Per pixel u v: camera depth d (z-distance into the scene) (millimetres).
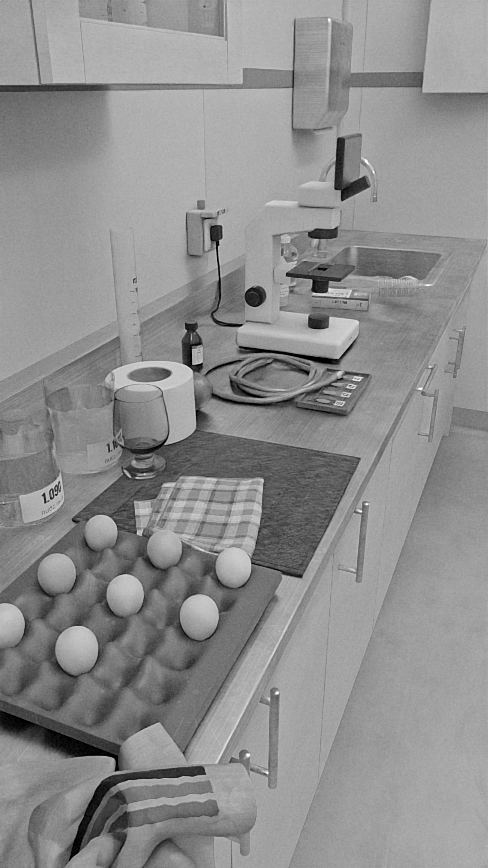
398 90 2804
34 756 657
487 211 2863
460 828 1539
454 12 2494
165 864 555
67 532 986
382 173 2960
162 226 1742
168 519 996
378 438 1246
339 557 1252
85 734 650
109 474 1133
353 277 2276
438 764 1684
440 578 2319
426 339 1730
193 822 527
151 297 1752
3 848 544
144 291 1715
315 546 948
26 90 1220
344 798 1605
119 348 1531
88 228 1458
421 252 2641
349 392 1423
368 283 2219
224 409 1359
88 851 493
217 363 1559
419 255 2648
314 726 1312
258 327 1659
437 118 2792
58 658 713
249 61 2046
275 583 848
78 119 1367
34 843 541
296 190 2623
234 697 720
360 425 1294
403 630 2098
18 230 1264
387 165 2939
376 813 1572
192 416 1244
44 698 706
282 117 2364
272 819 1107
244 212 2204
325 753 1490
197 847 594
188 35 1124
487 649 2027
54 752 661
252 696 723
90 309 1515
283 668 1000
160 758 617
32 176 1273
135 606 795
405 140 2872
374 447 1215
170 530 970
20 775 571
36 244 1316
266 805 1050
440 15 2514
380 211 3029
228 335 1761
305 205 1519
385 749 1723
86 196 1433
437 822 1552
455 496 2781
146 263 1701
